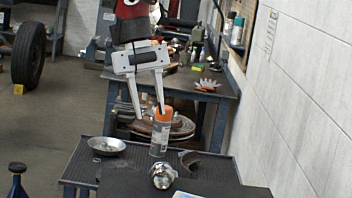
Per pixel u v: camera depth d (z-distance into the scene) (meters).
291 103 1.649
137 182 1.236
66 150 3.839
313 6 1.536
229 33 3.005
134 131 2.094
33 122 4.312
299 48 1.643
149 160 1.874
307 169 1.371
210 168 1.890
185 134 2.118
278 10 2.036
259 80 2.233
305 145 1.426
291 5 1.825
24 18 7.134
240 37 2.656
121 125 2.213
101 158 1.818
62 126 4.342
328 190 1.177
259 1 2.496
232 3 3.392
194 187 1.259
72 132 4.241
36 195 3.041
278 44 1.959
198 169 1.862
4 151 3.598
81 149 1.867
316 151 1.320
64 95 5.269
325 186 1.203
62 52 7.231
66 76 6.064
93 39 2.699
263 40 2.268
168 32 4.614
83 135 1.989
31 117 4.428
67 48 7.257
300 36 1.650
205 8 5.962
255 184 1.988
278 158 1.705
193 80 2.866
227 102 2.671
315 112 1.382
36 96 5.070
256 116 2.183
